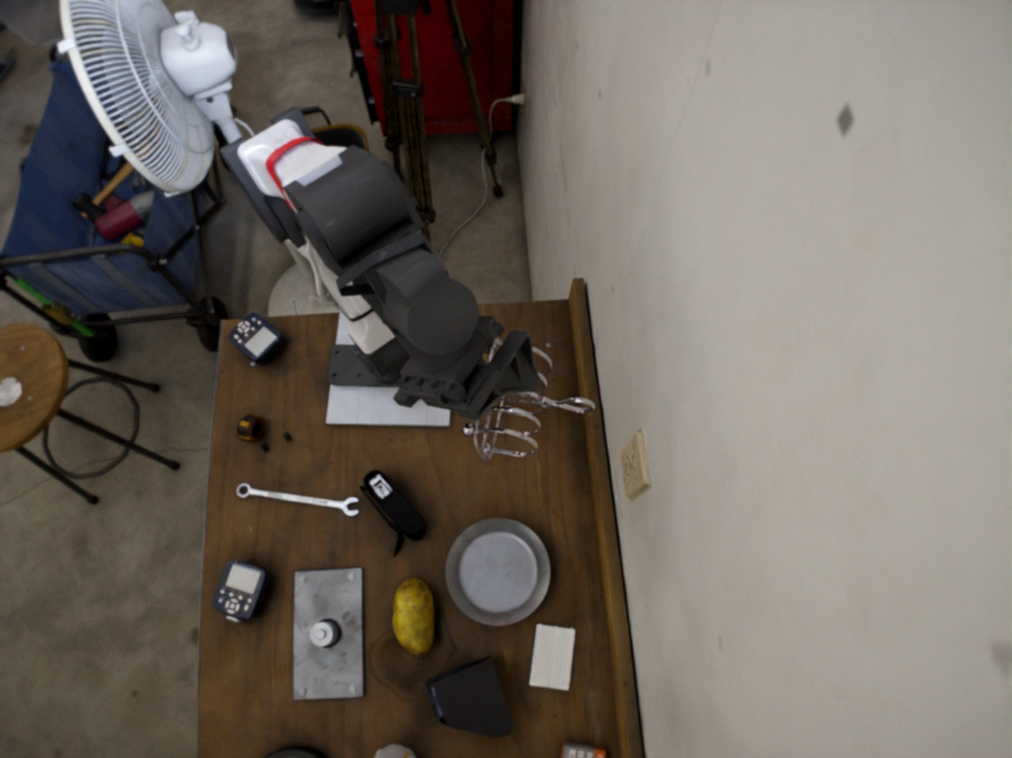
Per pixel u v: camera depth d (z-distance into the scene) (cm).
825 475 30.9
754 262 37.6
